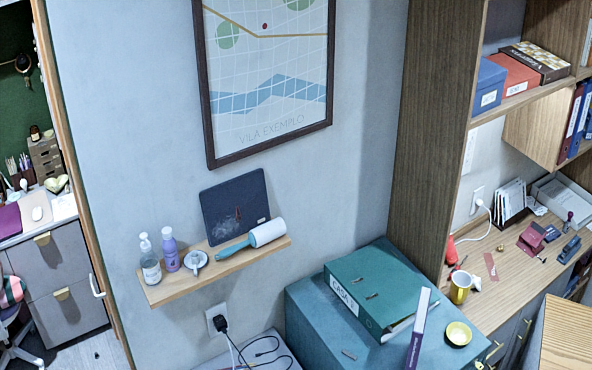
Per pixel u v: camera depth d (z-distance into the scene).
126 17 1.074
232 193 1.448
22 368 2.674
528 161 2.445
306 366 1.797
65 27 1.004
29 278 2.465
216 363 1.733
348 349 1.566
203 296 1.595
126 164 1.240
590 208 2.442
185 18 1.156
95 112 1.132
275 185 1.555
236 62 1.276
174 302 1.537
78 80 1.074
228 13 1.200
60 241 2.487
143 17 1.097
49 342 2.710
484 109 1.513
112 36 1.075
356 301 1.622
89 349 2.814
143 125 1.220
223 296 1.645
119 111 1.167
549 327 1.902
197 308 1.604
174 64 1.194
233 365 1.636
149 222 1.357
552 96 1.871
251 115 1.376
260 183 1.489
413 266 1.836
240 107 1.344
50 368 2.692
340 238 1.848
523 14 1.870
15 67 2.376
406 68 1.619
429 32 1.478
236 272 1.629
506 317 1.961
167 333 1.579
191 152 1.335
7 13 2.252
